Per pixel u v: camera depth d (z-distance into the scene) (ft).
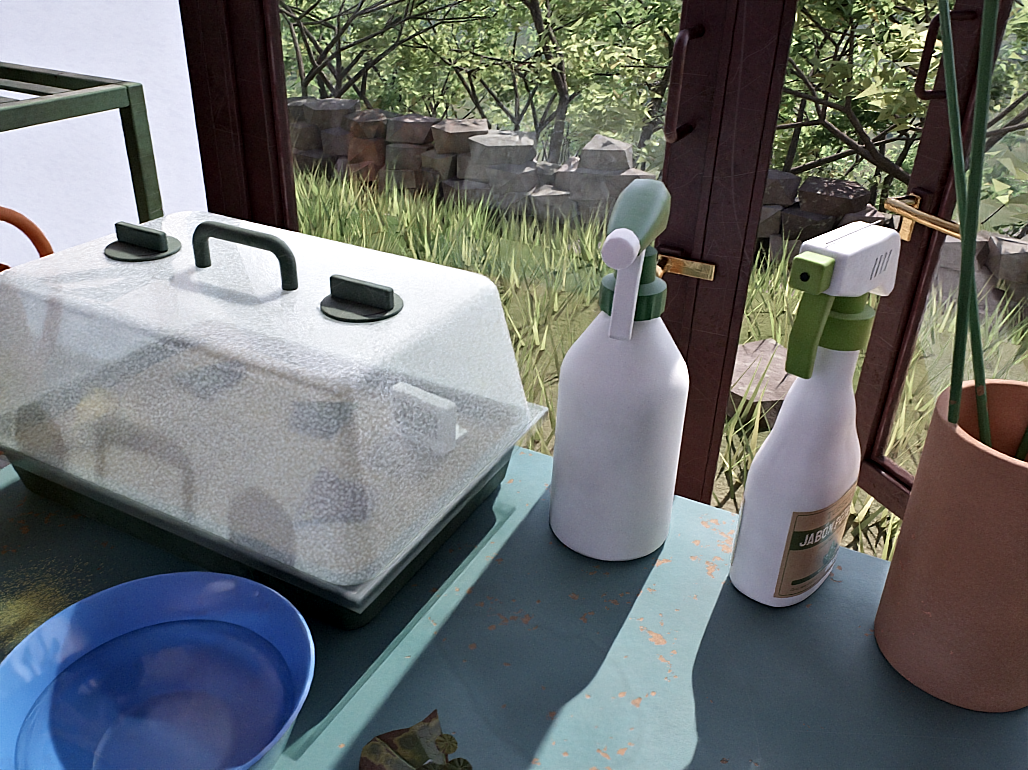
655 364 1.626
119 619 1.420
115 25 2.998
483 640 1.605
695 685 1.527
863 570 1.810
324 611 1.587
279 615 1.403
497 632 1.624
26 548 1.791
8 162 3.590
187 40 2.790
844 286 1.372
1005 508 1.313
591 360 1.645
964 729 1.461
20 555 1.772
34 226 2.442
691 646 1.608
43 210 3.614
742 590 1.716
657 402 1.628
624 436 1.650
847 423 1.575
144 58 2.999
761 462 1.613
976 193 1.173
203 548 1.678
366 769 1.348
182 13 2.754
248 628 1.443
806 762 1.395
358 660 1.554
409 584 1.731
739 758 1.397
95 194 3.417
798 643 1.622
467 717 1.452
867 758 1.405
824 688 1.530
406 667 1.543
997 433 1.546
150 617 1.442
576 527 1.788
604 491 1.716
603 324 1.648
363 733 1.418
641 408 1.623
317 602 1.580
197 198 3.162
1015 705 1.486
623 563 1.806
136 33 2.969
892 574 1.567
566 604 1.695
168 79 2.988
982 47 1.076
